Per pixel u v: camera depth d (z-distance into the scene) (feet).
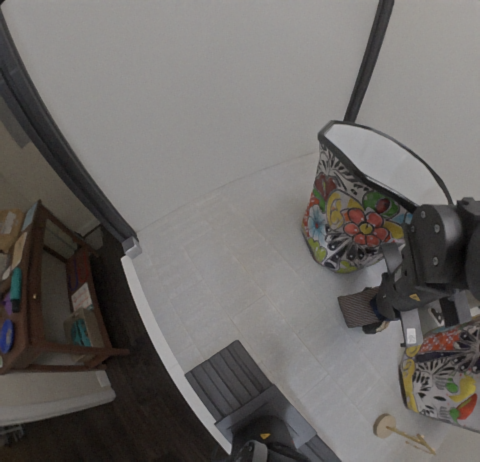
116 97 0.542
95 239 4.627
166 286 1.208
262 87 0.997
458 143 0.877
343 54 0.905
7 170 1.449
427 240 0.284
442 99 0.731
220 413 0.763
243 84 0.910
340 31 0.660
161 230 1.428
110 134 0.687
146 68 0.507
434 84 0.686
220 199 1.599
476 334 0.462
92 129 0.586
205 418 0.840
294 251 1.369
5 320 0.964
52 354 1.843
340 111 1.641
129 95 0.581
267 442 0.480
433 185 0.731
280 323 1.126
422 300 0.413
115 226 1.112
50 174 2.595
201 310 1.145
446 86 0.601
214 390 0.817
